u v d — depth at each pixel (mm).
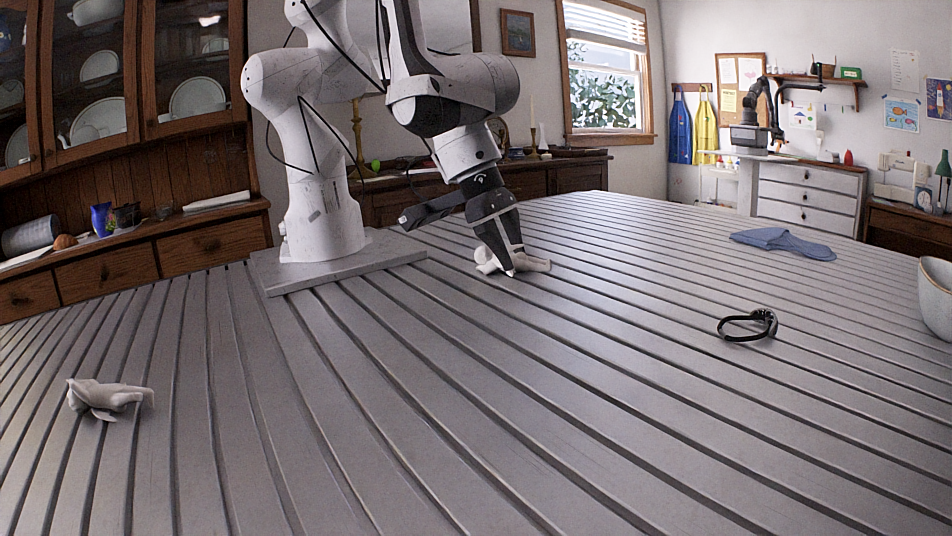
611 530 211
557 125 2662
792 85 1734
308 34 666
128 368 406
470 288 608
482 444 301
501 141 2062
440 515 250
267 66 592
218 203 1383
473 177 614
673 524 205
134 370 403
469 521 231
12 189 1076
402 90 473
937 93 1279
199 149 1589
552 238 834
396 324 510
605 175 2313
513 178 1977
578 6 2529
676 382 346
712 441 266
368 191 1646
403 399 364
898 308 387
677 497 224
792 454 237
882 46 1521
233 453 287
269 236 1502
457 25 2112
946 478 140
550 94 2574
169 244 1277
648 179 3310
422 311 543
